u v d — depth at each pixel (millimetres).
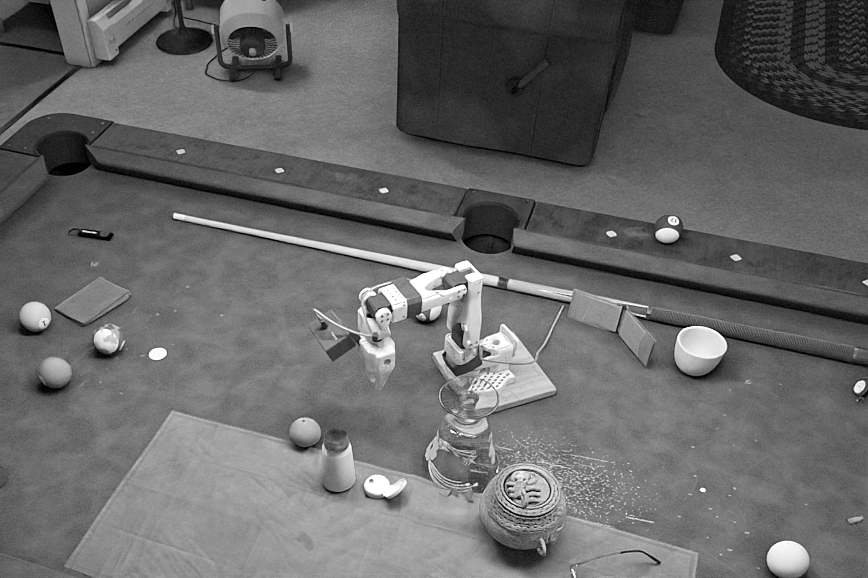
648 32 4207
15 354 1612
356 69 3972
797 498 1383
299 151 3512
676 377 1563
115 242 1838
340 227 1869
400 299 1295
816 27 4220
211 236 1851
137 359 1602
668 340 1628
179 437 1474
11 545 1331
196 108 3745
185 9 4407
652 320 1658
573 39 3028
